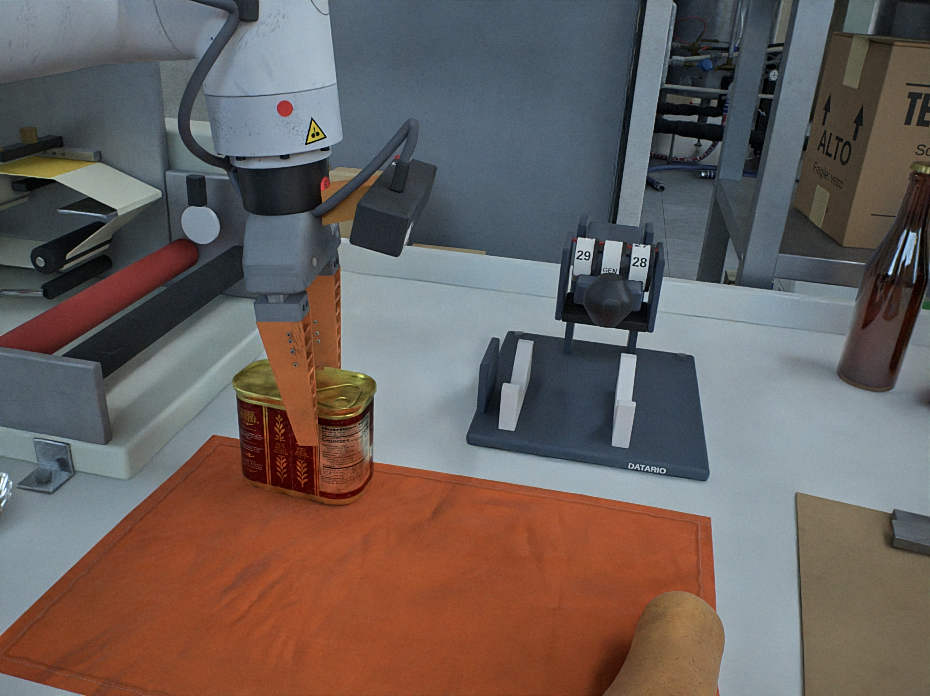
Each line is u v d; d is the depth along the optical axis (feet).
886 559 1.801
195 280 2.356
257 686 1.390
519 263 3.180
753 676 1.480
